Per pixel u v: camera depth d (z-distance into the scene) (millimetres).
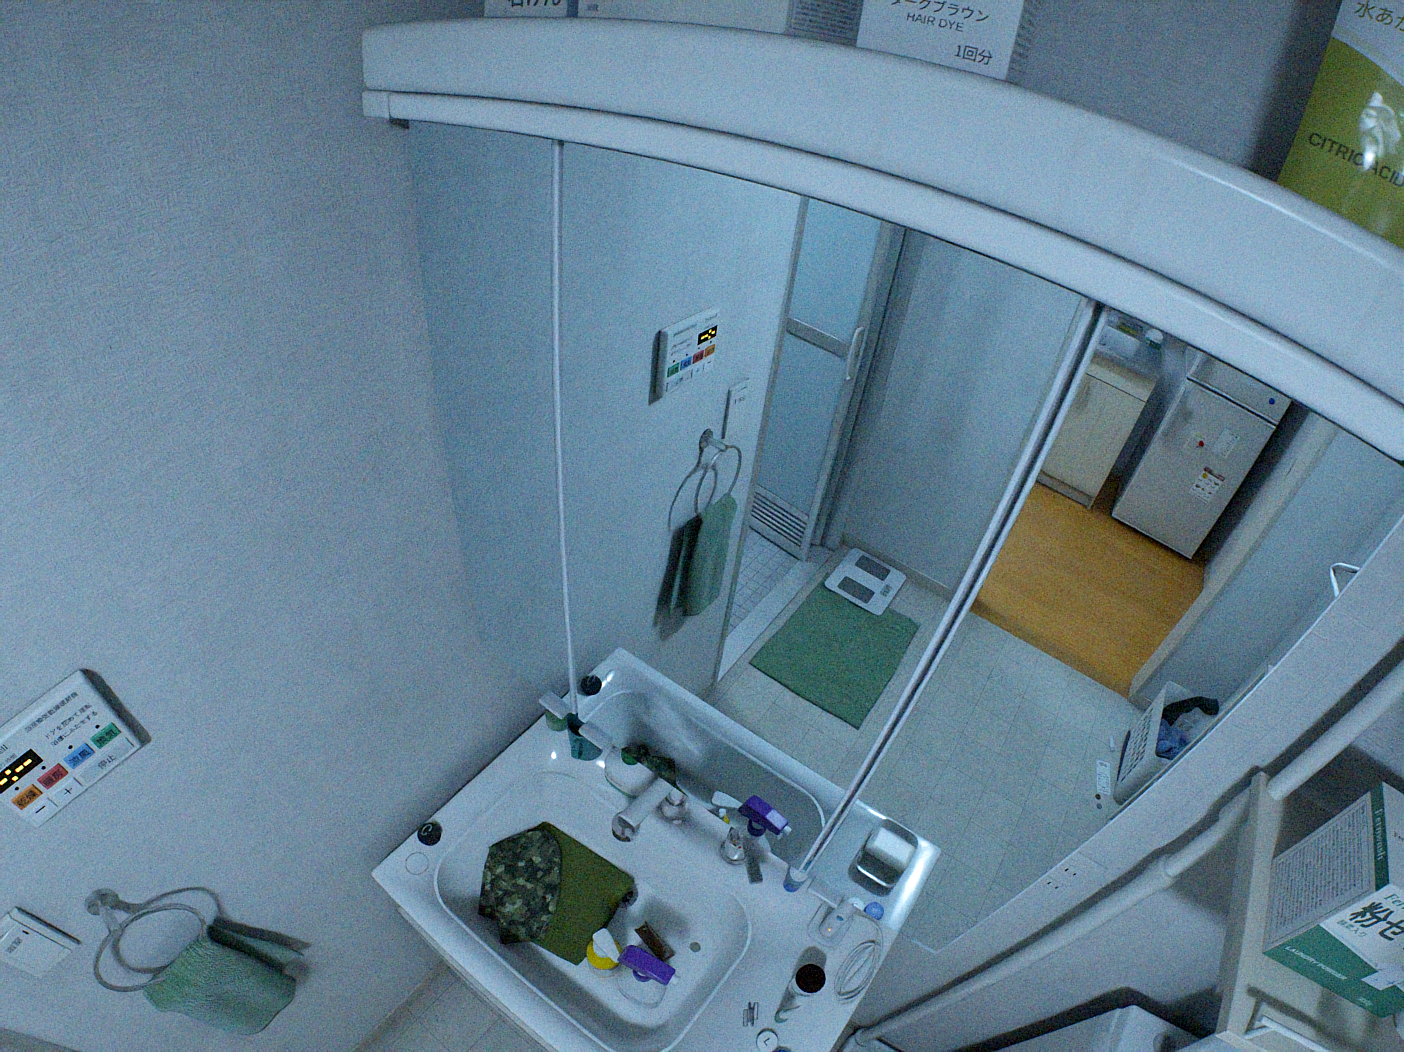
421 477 776
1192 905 657
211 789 678
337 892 991
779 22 319
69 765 476
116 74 303
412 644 902
